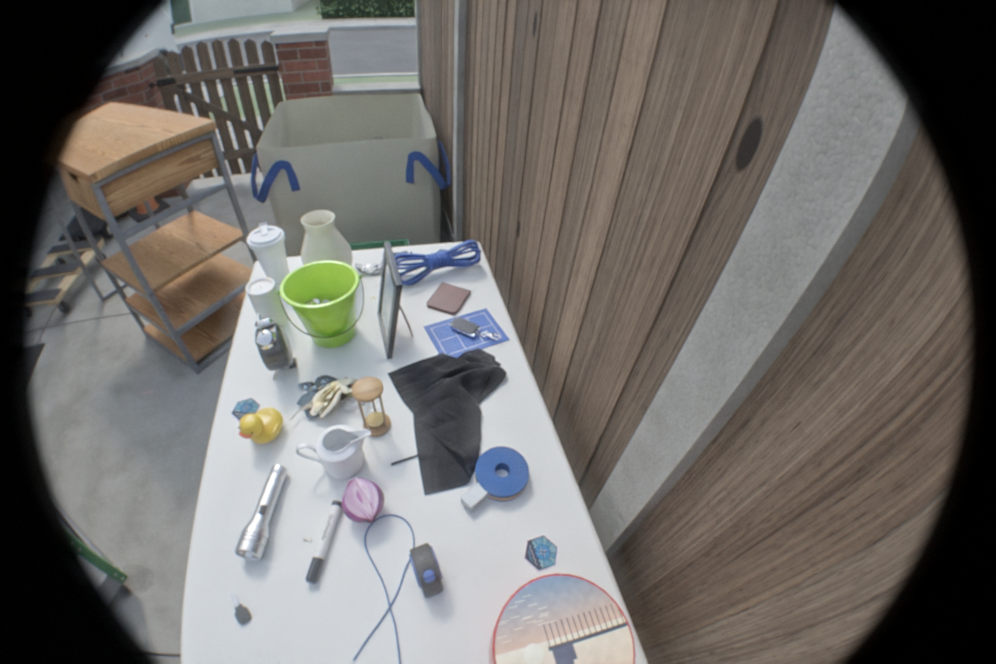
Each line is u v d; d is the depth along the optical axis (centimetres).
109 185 118.2
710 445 52.9
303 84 268.3
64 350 179.2
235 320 194.9
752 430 45.4
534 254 110.1
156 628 105.5
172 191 290.8
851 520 33.6
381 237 233.7
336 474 72.4
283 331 88.2
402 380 91.1
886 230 28.4
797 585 39.9
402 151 204.1
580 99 73.7
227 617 55.8
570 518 72.1
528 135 103.1
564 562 66.6
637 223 62.8
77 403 159.0
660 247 57.9
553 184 92.0
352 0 1089.0
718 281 43.9
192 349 179.6
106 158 116.3
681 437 53.8
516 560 66.4
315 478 73.8
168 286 181.1
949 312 24.1
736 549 49.3
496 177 137.4
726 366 44.4
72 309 200.4
